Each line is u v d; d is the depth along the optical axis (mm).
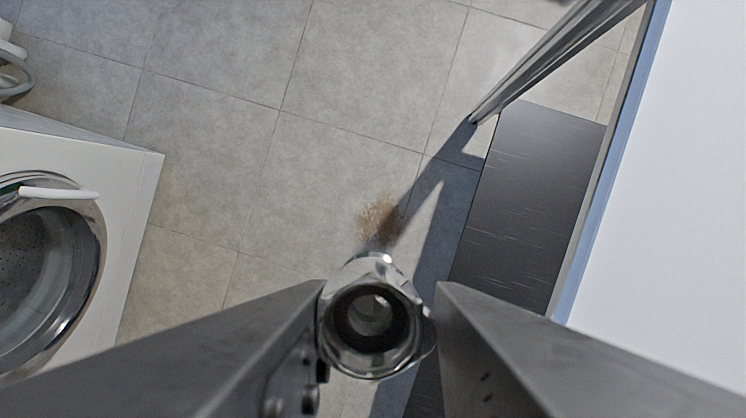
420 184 1191
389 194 1196
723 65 269
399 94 1182
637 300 278
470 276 965
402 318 105
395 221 1198
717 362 277
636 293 278
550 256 953
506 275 960
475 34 1164
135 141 1228
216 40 1202
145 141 1226
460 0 1162
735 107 269
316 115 1197
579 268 284
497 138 948
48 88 1234
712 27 268
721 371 277
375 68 1183
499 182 952
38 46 1230
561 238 950
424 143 1185
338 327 105
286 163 1207
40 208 772
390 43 1177
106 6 1214
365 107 1189
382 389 1223
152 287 1245
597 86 1154
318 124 1198
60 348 999
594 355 55
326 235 1211
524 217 953
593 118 1158
